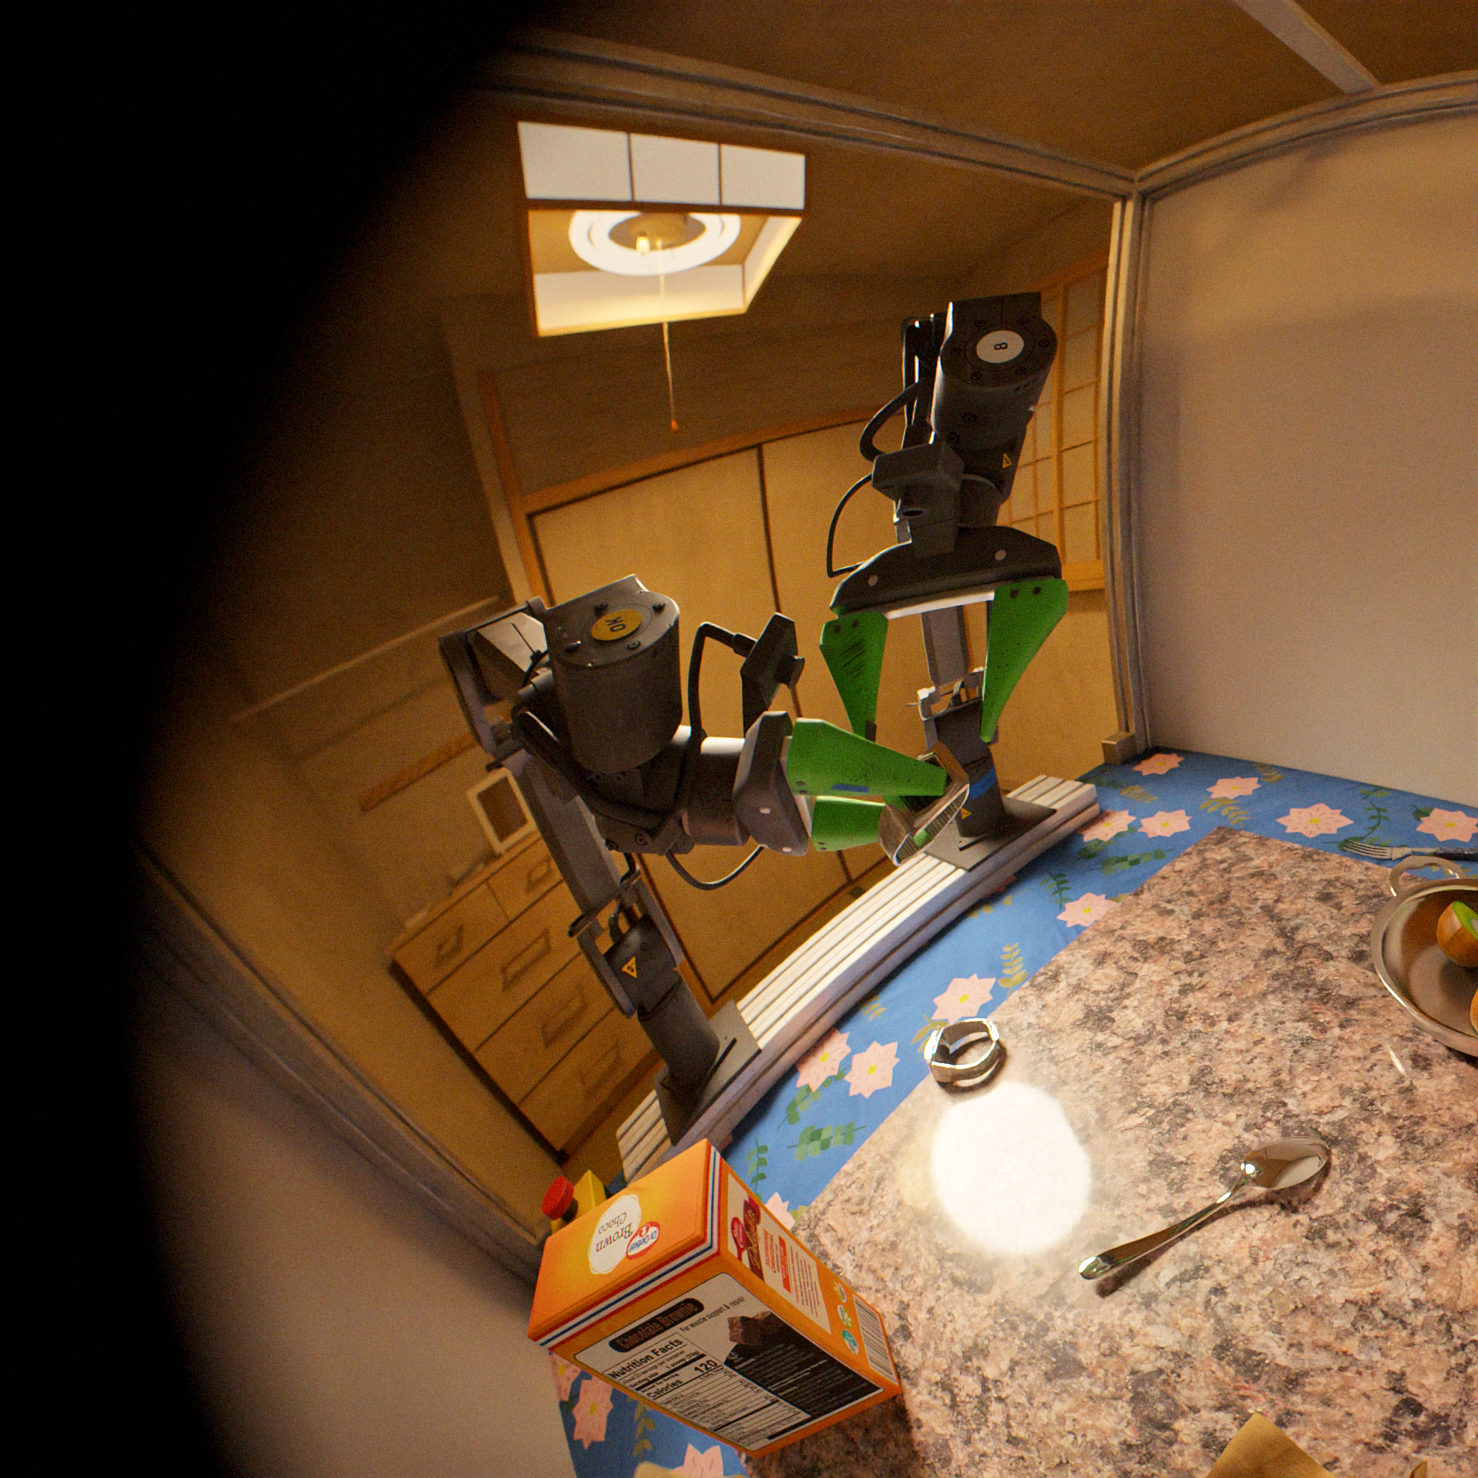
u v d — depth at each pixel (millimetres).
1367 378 523
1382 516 626
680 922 1150
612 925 228
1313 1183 405
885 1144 374
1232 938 586
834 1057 429
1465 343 468
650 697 102
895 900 546
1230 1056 481
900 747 1957
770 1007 409
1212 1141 423
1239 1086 460
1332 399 549
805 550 1171
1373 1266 365
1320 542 668
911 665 1860
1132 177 327
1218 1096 452
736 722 1196
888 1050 446
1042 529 1644
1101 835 726
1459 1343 330
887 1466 203
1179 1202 384
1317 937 593
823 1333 194
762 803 160
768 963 1537
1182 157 310
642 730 104
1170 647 827
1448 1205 400
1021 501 1592
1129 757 896
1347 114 260
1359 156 319
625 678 85
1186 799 797
